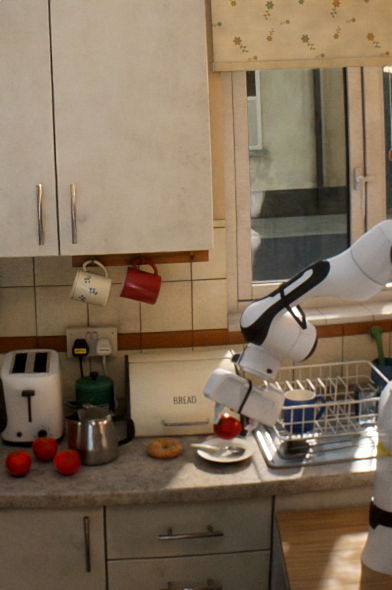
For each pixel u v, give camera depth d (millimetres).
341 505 1766
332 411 2080
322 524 1671
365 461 1797
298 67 2316
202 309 2341
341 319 2337
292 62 2316
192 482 1781
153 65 2052
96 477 1836
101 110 2055
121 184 2055
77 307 2350
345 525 1653
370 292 1599
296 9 2320
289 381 2212
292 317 1725
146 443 2020
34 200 2060
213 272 2339
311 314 2393
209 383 1771
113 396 2158
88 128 2056
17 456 1849
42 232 2020
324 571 1476
